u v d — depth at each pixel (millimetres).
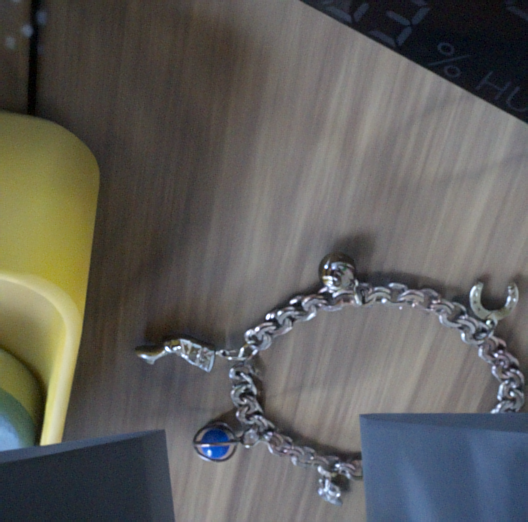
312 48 251
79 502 84
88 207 252
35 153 251
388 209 277
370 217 278
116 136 268
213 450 321
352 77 255
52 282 227
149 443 103
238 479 340
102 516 89
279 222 281
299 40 250
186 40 251
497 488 66
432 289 290
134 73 257
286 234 283
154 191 277
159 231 284
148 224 283
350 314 298
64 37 252
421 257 285
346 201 276
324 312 298
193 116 263
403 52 197
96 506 87
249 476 339
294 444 326
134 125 266
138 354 306
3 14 250
